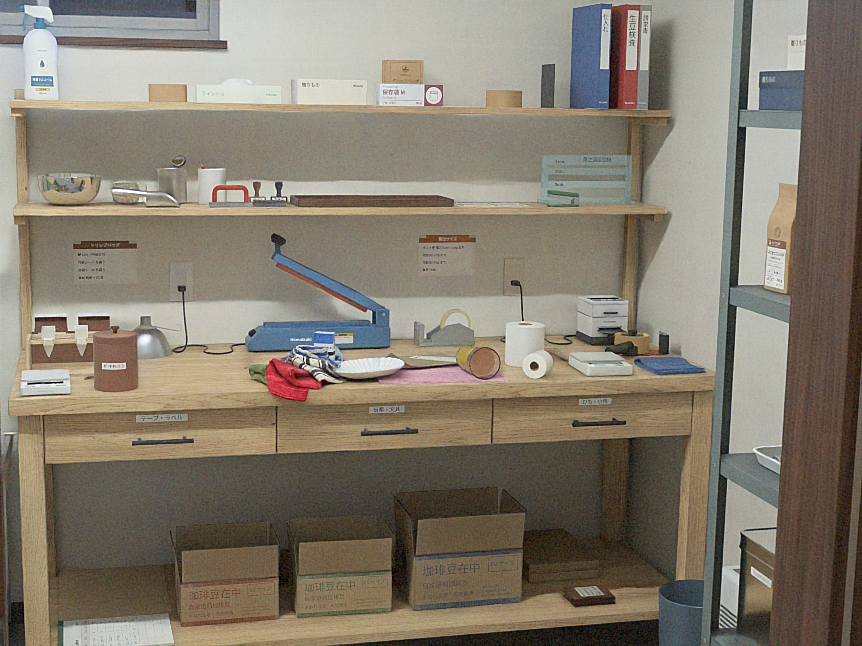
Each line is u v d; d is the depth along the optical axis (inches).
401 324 166.66
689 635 141.28
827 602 62.18
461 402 141.69
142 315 158.96
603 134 168.96
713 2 150.25
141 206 149.26
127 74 154.20
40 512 132.95
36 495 132.59
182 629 143.39
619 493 173.73
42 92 145.87
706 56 152.29
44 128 152.99
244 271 161.00
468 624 146.21
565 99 167.06
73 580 156.59
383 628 144.69
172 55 155.05
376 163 162.71
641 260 171.72
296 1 157.40
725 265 109.27
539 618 148.25
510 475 173.31
